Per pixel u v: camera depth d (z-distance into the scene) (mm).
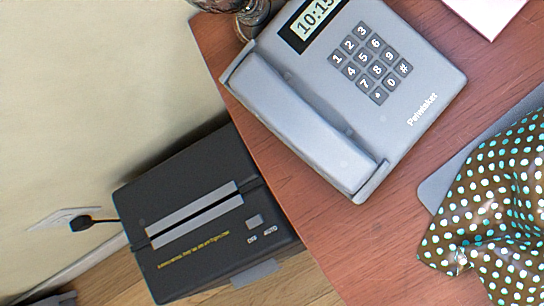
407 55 602
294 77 570
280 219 843
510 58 642
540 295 522
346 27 589
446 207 584
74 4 471
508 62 640
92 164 769
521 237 569
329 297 1214
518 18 656
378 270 569
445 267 565
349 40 585
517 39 648
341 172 541
